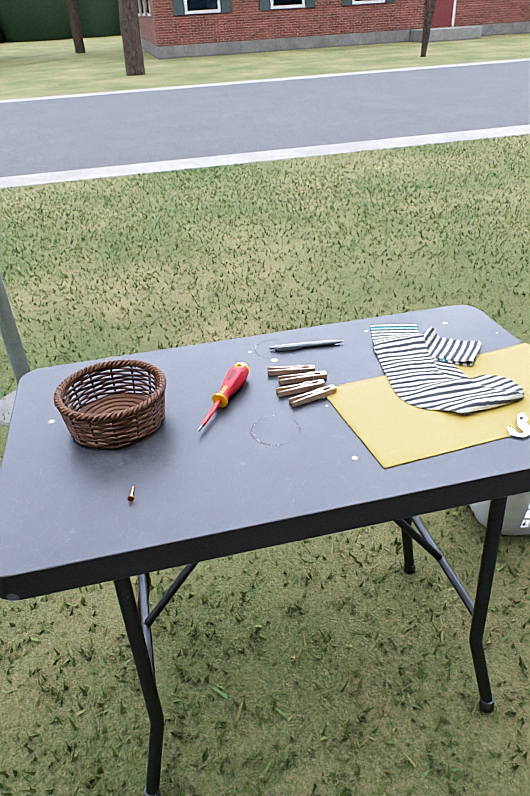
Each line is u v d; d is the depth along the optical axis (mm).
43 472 845
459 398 931
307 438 882
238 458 850
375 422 903
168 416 947
